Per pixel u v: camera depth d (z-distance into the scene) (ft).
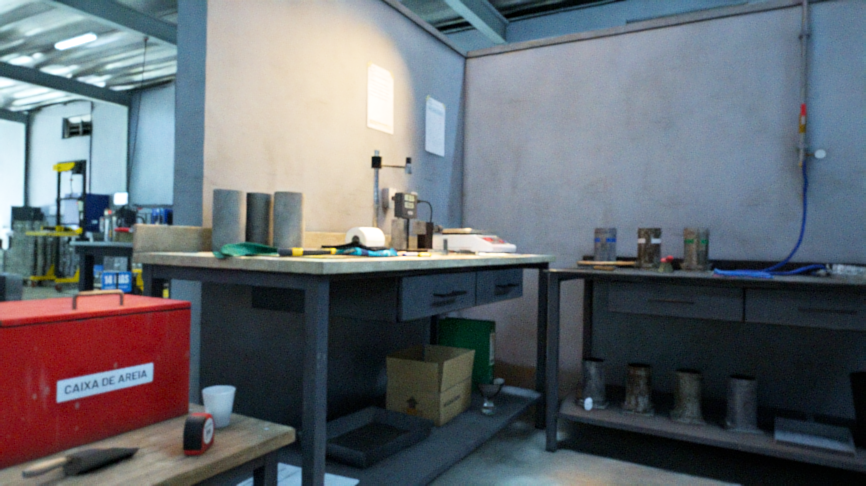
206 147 5.889
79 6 26.223
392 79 8.949
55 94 46.811
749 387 7.250
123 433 3.908
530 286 10.541
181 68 6.067
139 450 3.602
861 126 8.096
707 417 7.852
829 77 8.292
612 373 9.781
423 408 7.269
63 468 3.232
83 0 26.375
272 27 6.675
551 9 27.835
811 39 8.407
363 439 6.654
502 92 10.871
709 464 7.657
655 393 9.096
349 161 8.023
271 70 6.674
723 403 8.591
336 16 7.708
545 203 10.417
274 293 5.963
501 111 10.876
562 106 10.280
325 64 7.526
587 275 7.749
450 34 30.913
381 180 8.739
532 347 10.507
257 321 6.556
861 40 8.109
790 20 8.543
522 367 10.599
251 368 6.489
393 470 5.775
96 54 35.782
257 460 3.920
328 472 5.688
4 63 37.647
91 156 48.084
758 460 7.844
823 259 8.301
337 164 7.788
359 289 5.408
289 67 6.935
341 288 5.517
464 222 11.243
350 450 5.811
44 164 51.872
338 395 7.905
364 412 7.218
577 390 9.175
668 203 9.366
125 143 44.970
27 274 32.227
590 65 10.036
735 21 8.909
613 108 9.828
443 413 7.267
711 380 9.015
